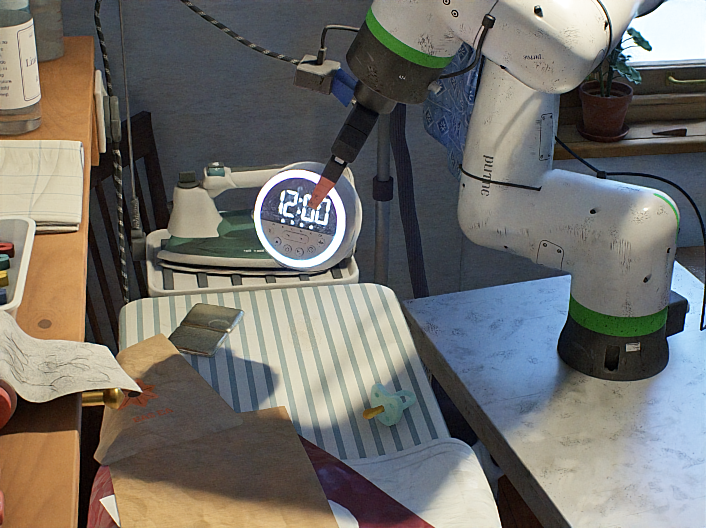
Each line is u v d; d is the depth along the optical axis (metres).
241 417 1.568
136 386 1.008
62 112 1.559
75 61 1.721
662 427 1.729
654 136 2.741
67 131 1.506
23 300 1.157
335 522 1.386
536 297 2.037
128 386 1.002
